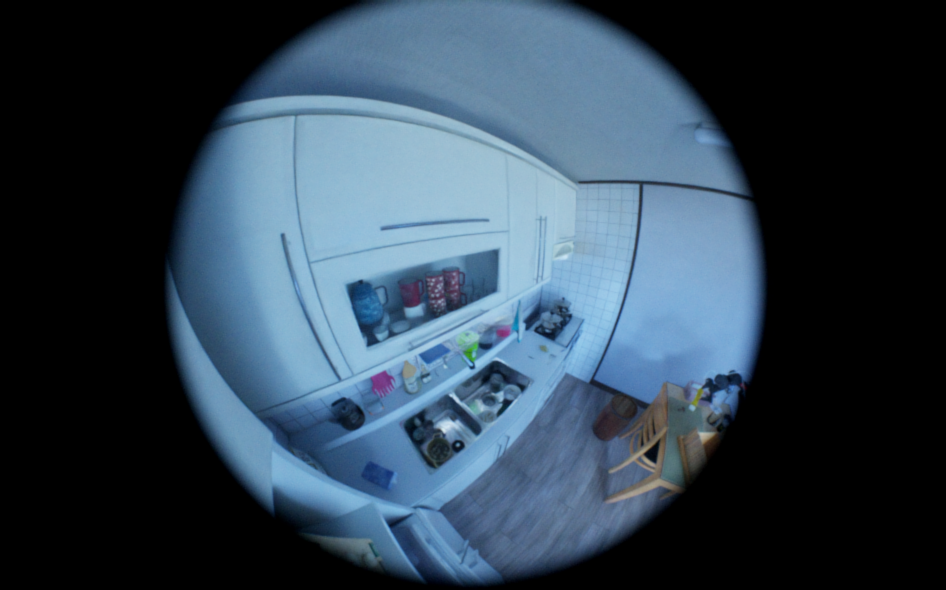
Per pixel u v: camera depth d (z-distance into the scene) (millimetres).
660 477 268
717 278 556
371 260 420
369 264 419
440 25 121
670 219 795
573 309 1712
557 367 1116
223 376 170
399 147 379
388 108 303
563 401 1544
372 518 171
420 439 773
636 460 591
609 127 398
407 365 674
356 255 394
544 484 810
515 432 981
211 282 154
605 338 1468
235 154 130
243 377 213
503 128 553
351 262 387
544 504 658
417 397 887
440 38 152
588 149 630
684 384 790
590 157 721
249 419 75
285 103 151
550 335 1450
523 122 495
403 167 405
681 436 369
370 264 421
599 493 596
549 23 96
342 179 317
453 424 910
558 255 1306
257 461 52
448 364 1148
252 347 236
